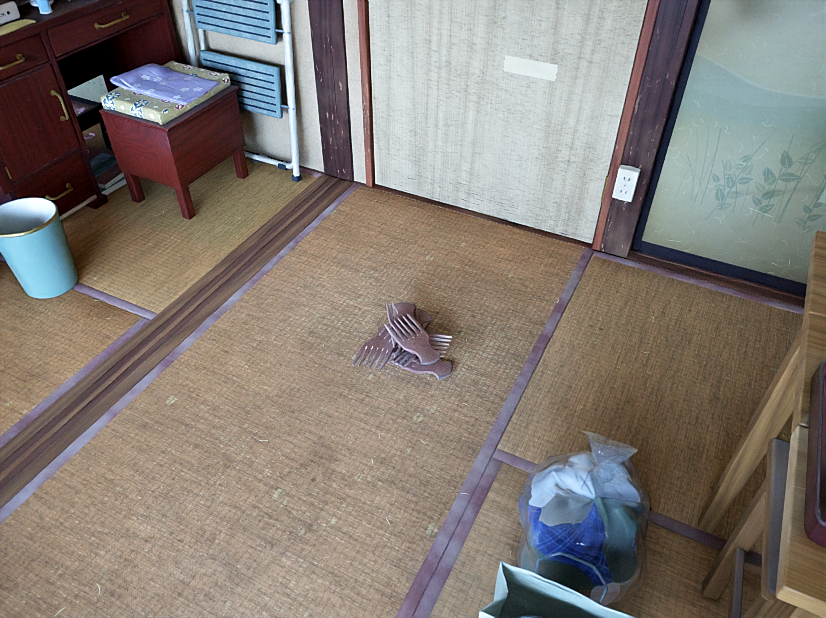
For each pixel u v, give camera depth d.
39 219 1.919
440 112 2.086
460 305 1.916
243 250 2.098
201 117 2.110
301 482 1.477
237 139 2.298
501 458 1.526
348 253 2.092
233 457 1.525
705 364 1.753
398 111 2.154
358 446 1.549
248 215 2.242
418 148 2.205
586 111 1.874
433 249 2.111
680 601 1.290
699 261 2.040
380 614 1.265
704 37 1.671
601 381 1.704
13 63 1.819
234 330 1.832
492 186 2.164
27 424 1.590
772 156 1.767
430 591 1.297
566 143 1.958
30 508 1.427
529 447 1.550
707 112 1.773
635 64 1.725
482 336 1.823
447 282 1.992
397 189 2.350
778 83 1.659
